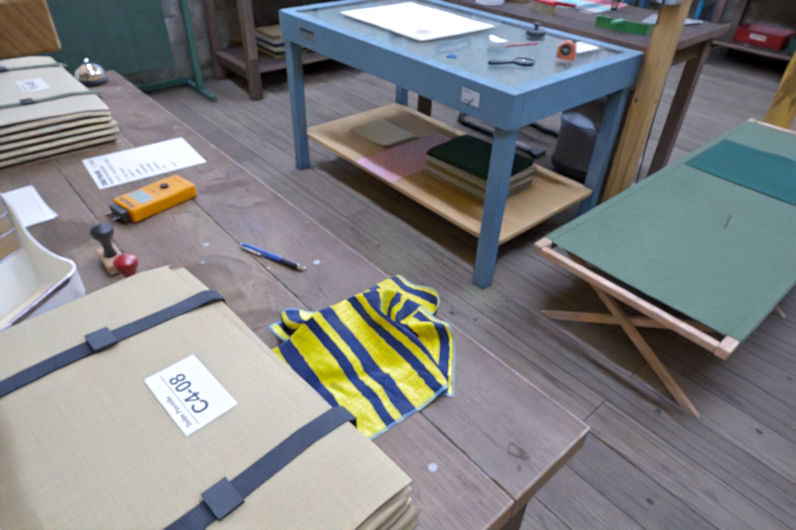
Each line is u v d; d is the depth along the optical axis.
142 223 0.941
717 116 4.029
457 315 2.178
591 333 2.116
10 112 1.087
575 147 3.010
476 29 2.458
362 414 0.624
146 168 1.103
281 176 3.077
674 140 3.028
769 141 2.649
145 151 1.165
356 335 0.699
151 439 0.497
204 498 0.446
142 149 1.173
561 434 0.617
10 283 0.738
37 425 0.499
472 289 2.313
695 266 1.796
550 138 3.615
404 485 0.470
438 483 0.564
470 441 0.606
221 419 0.517
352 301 0.725
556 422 0.630
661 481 1.614
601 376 1.939
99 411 0.516
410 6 2.809
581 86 2.032
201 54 4.239
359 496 0.454
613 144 2.481
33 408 0.513
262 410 0.526
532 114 1.902
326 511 0.443
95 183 1.048
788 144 2.628
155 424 0.509
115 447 0.488
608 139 2.430
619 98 2.318
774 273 1.771
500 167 1.962
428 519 0.533
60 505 0.443
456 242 2.595
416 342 0.685
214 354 0.582
